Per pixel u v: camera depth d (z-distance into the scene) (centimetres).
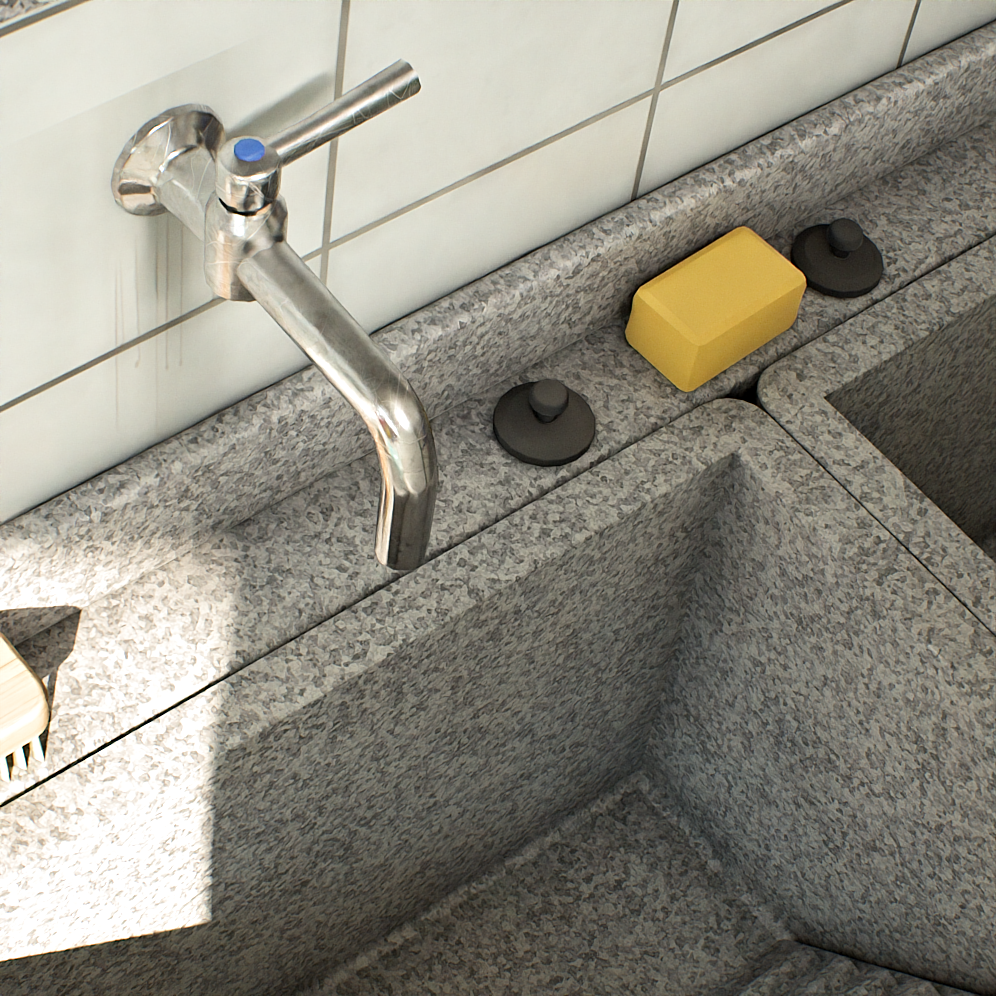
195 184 88.5
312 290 86.0
